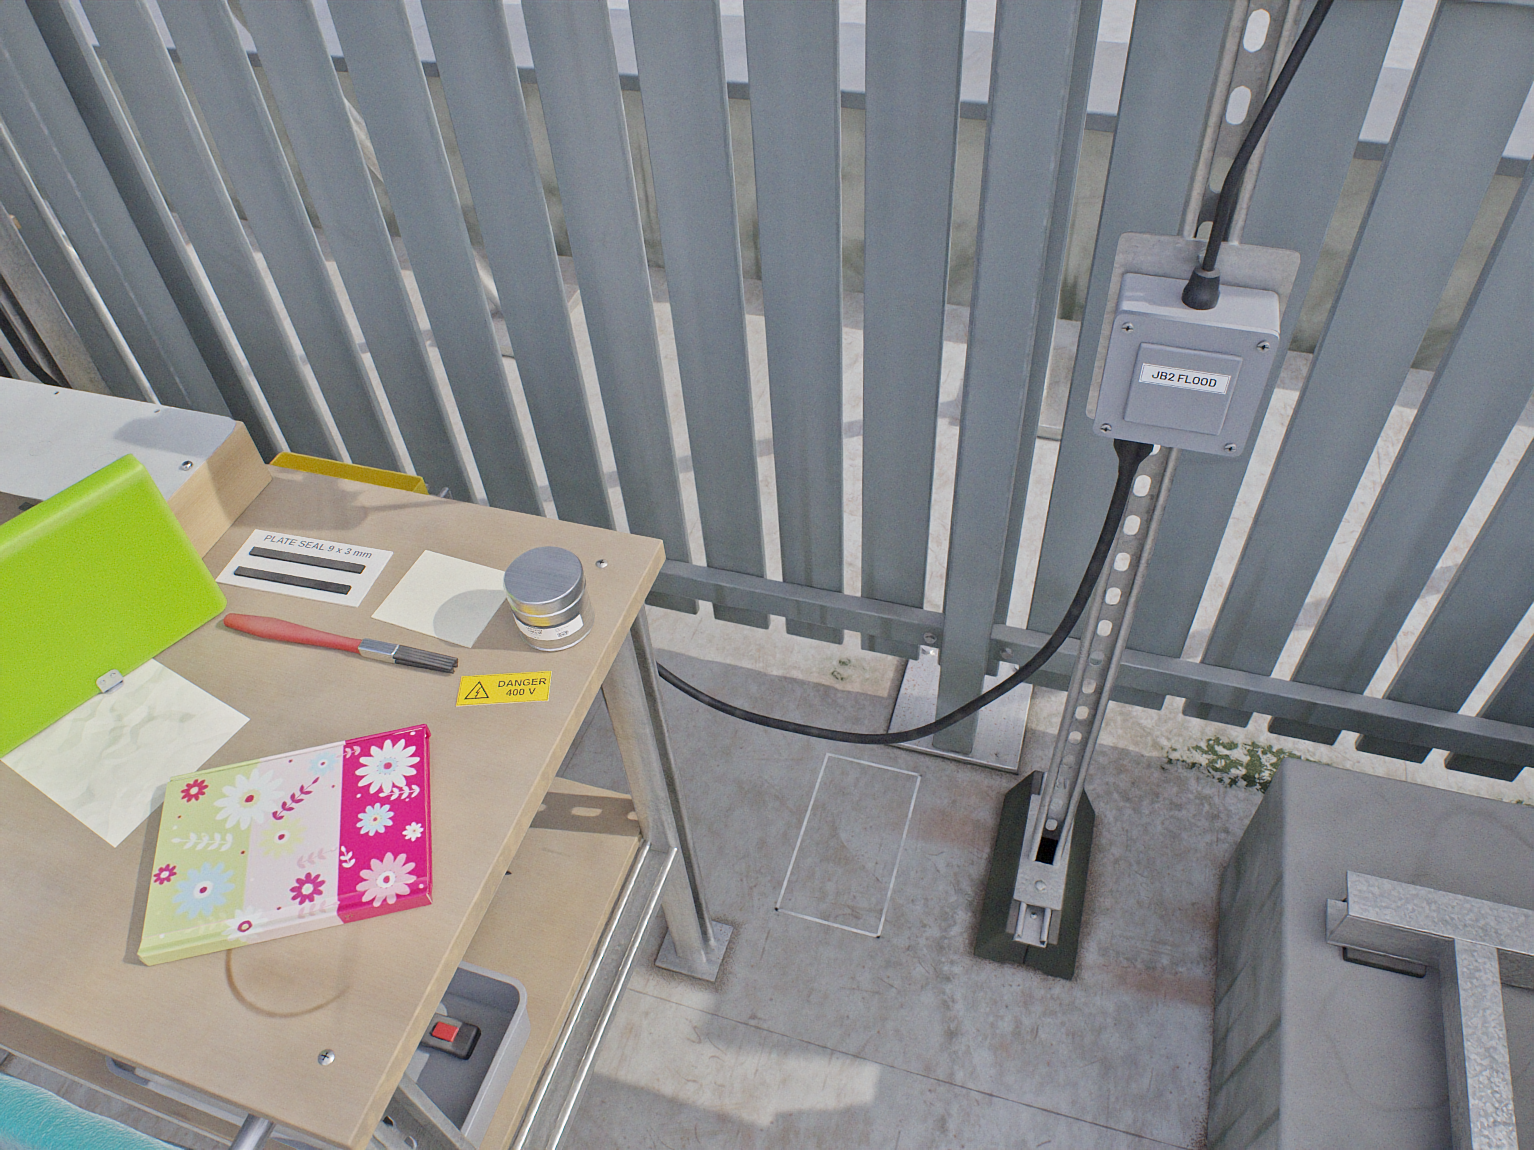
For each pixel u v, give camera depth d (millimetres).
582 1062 1049
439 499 970
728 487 1499
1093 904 1470
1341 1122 991
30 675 780
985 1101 1303
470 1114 933
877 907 1485
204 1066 633
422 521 951
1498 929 1028
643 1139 1294
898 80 1023
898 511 1433
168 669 849
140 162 1399
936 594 1871
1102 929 1445
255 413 1705
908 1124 1290
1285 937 1120
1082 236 2254
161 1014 656
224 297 1530
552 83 1134
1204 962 1405
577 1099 1031
